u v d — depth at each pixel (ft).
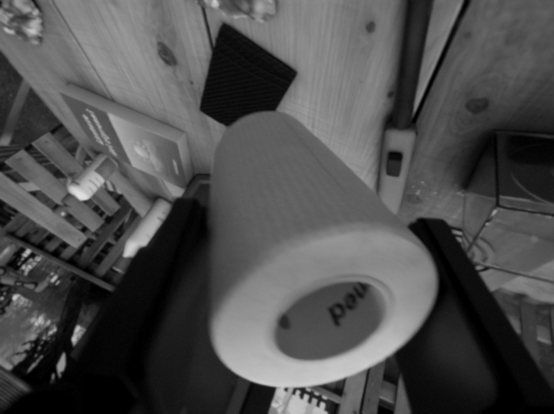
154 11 0.828
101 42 1.017
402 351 0.221
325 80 0.787
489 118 0.691
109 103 1.276
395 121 0.727
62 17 1.006
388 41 0.646
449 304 0.171
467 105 0.687
